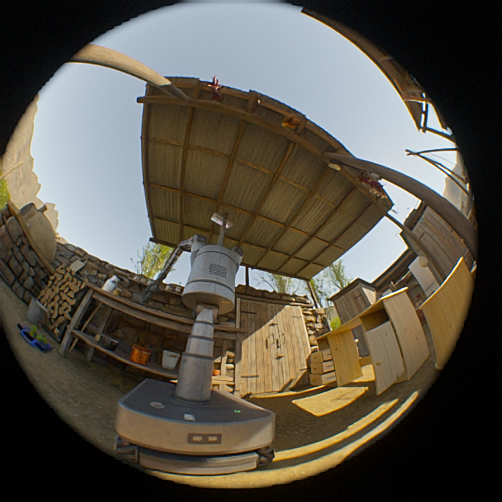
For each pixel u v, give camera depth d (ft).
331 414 0.874
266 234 8.221
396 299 1.836
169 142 4.476
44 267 2.343
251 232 8.222
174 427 0.397
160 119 3.822
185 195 6.623
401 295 1.841
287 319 6.773
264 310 6.851
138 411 0.404
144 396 0.753
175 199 6.808
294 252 9.281
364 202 5.487
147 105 3.045
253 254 9.800
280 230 7.846
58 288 2.451
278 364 4.679
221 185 6.093
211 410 0.840
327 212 6.469
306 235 7.700
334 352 3.493
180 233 8.266
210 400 1.153
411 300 7.492
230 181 5.906
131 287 5.458
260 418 0.652
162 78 1.370
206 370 1.426
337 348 3.581
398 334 1.182
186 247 4.745
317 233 7.200
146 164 5.041
